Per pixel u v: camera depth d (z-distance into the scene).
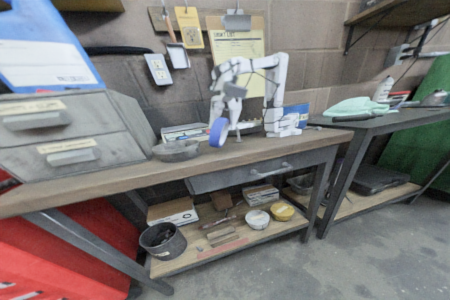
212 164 0.369
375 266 0.793
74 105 0.303
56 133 0.320
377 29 0.785
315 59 0.772
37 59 0.339
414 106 0.740
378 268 0.783
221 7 0.557
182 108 0.706
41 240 0.450
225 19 0.529
